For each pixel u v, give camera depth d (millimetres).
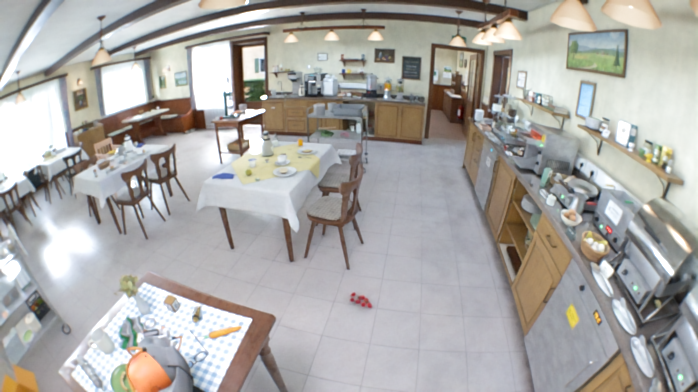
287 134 6192
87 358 579
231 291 2010
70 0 1032
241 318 979
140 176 2382
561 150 1882
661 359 412
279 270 2290
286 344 1622
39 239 2013
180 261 2254
